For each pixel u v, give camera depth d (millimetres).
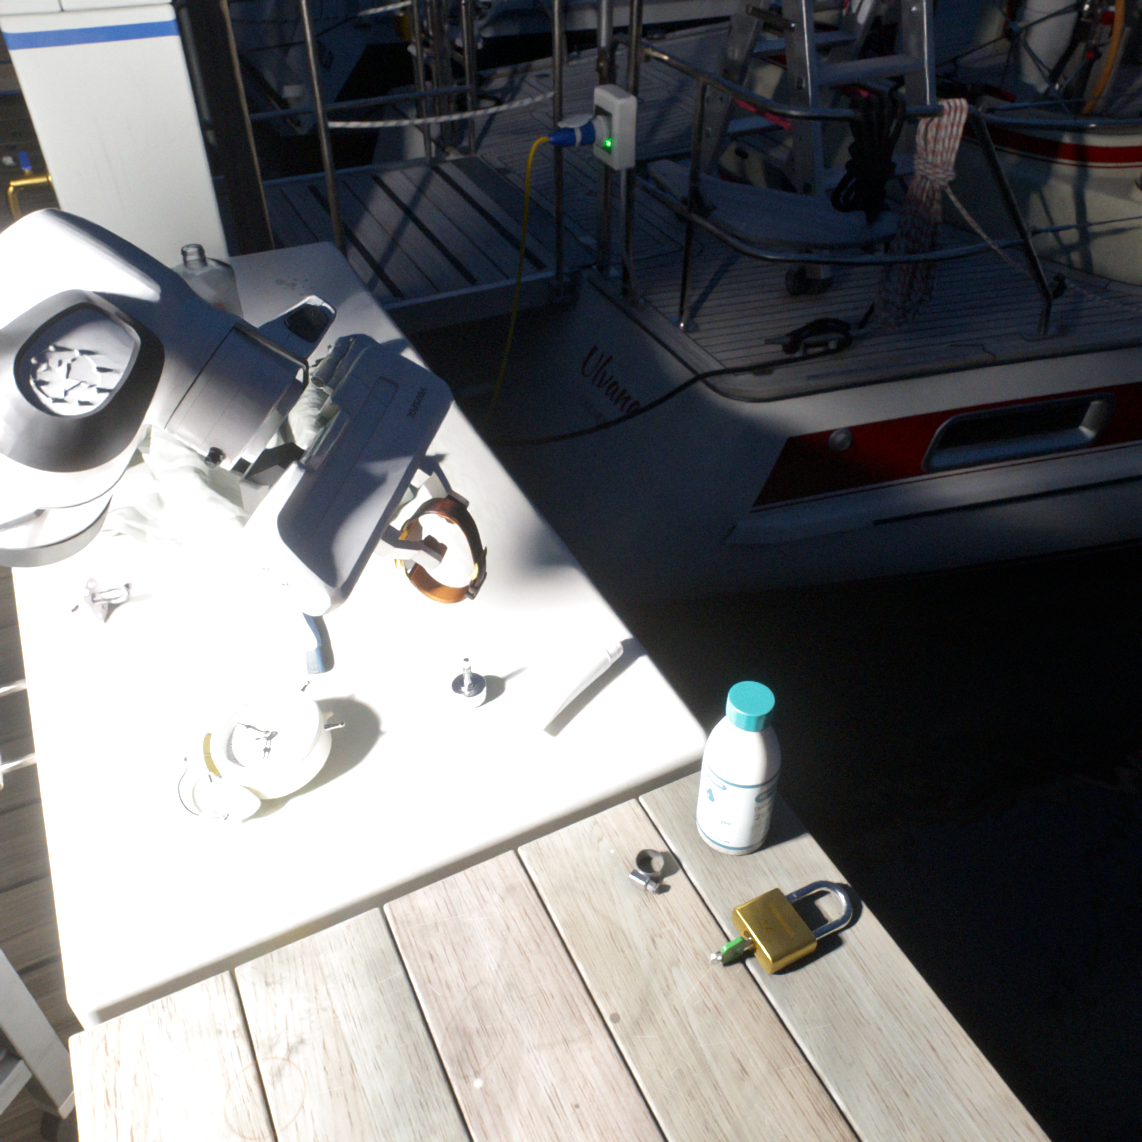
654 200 3457
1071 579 3620
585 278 3034
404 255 3101
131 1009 756
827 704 3158
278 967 748
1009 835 2809
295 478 655
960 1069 699
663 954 759
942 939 2574
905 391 2634
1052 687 3227
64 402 563
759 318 2823
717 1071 696
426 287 2941
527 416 3245
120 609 1032
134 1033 711
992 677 3256
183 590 1055
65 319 577
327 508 675
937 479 2865
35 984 1364
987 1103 683
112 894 792
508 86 4396
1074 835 2812
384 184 3522
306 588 650
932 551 3178
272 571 651
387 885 814
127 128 1925
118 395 578
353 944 762
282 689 885
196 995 732
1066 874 2720
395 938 769
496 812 852
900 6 2884
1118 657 3331
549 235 3220
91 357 578
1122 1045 2381
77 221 624
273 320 678
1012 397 2748
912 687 3218
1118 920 2620
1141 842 2798
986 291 2960
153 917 777
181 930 769
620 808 856
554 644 1001
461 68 6249
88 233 621
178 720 923
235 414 644
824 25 4079
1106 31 3927
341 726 868
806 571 3106
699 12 6525
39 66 1810
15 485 578
